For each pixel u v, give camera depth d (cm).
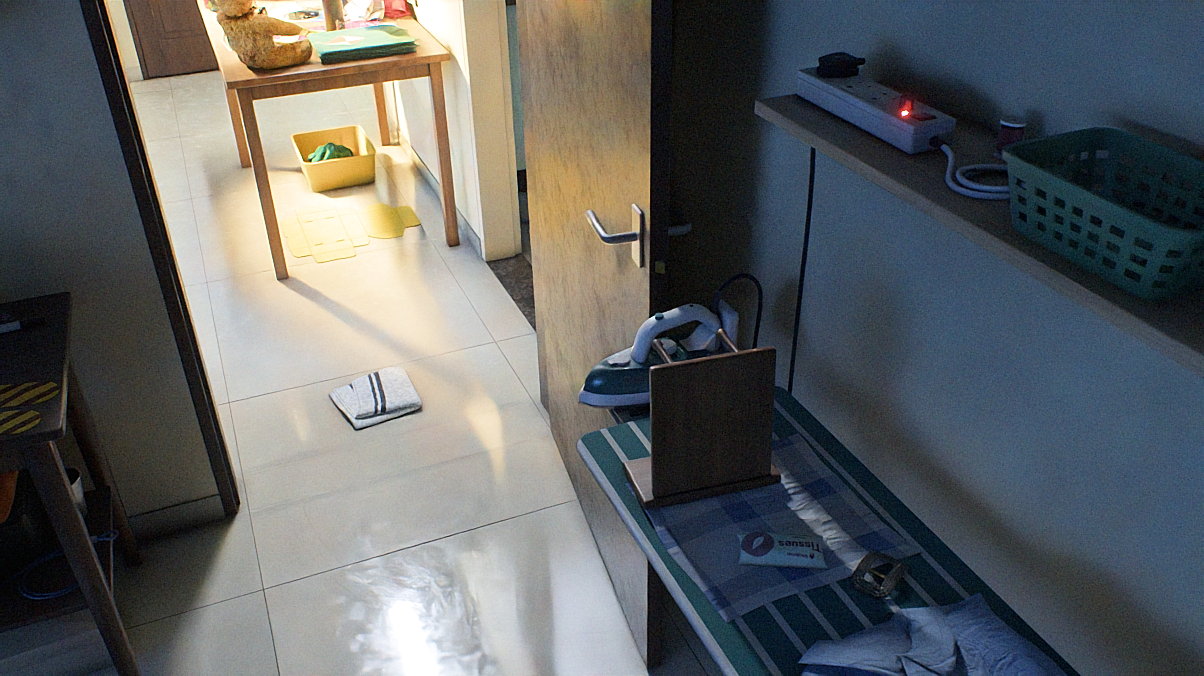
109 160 208.1
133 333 227.8
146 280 223.1
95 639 214.6
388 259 383.6
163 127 514.9
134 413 237.2
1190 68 96.0
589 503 248.4
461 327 339.6
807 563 125.5
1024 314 123.6
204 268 380.5
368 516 259.7
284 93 340.7
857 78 128.2
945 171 111.1
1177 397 105.6
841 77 128.6
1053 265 91.9
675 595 124.0
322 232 404.4
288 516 260.3
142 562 247.0
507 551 247.8
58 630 213.3
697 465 134.5
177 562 246.8
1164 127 100.0
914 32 130.8
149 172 215.8
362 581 240.1
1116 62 103.5
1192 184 98.5
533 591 236.3
